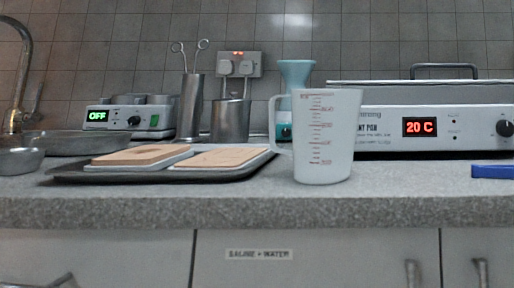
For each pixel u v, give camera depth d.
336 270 0.432
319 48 1.070
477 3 1.107
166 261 0.433
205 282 0.428
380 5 1.103
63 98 1.030
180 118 0.813
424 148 0.616
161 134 0.831
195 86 0.836
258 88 1.041
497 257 0.437
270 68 1.055
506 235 0.443
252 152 0.610
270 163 0.596
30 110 1.021
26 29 0.984
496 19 1.095
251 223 0.408
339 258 0.435
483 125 0.626
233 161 0.536
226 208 0.411
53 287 0.392
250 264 0.433
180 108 0.820
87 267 0.431
